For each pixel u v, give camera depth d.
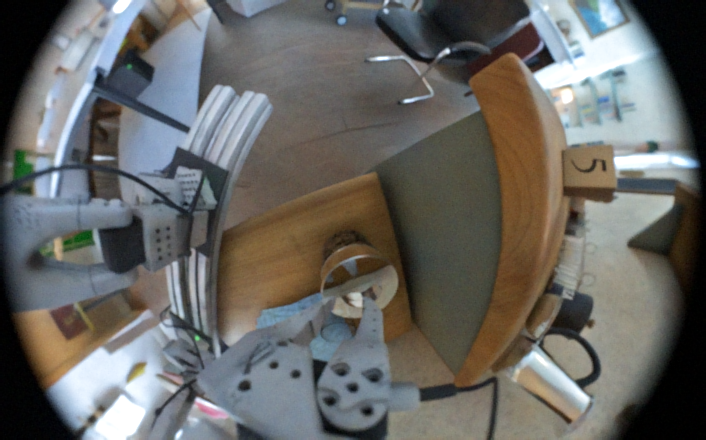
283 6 0.449
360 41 0.697
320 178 0.830
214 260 0.169
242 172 0.732
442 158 0.104
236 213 0.757
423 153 0.125
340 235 0.193
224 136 0.128
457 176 0.095
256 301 0.204
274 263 0.203
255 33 0.500
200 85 0.508
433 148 0.109
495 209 0.068
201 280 0.143
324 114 0.776
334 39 0.660
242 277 0.195
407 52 0.388
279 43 0.585
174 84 0.300
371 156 0.864
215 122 0.129
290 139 0.763
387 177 0.230
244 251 0.191
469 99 0.958
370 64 0.755
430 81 0.856
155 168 0.383
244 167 0.730
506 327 0.051
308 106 0.747
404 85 0.827
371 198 0.216
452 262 0.131
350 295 0.136
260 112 0.145
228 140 0.136
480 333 0.078
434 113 0.902
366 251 0.130
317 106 0.757
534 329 0.053
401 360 0.239
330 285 0.118
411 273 0.261
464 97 0.942
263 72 0.628
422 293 0.231
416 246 0.211
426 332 0.248
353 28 0.654
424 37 0.320
